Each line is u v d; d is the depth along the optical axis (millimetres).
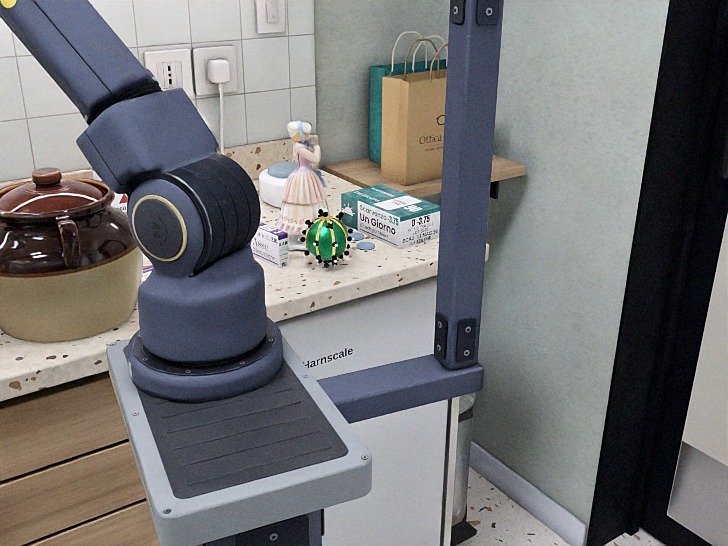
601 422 1720
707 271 1614
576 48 1548
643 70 1435
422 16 1699
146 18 1362
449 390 725
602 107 1529
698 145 1526
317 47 1579
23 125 1307
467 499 2029
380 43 1661
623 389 1690
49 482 982
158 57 1387
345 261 1196
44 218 903
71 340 963
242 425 606
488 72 624
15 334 955
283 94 1563
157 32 1381
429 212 1256
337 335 1172
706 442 1709
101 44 592
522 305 1844
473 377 732
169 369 634
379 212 1257
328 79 1618
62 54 585
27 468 959
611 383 1665
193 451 575
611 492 1813
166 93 626
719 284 1597
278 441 585
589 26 1511
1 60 1255
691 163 1547
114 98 600
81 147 608
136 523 1079
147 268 1156
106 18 1325
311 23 1546
